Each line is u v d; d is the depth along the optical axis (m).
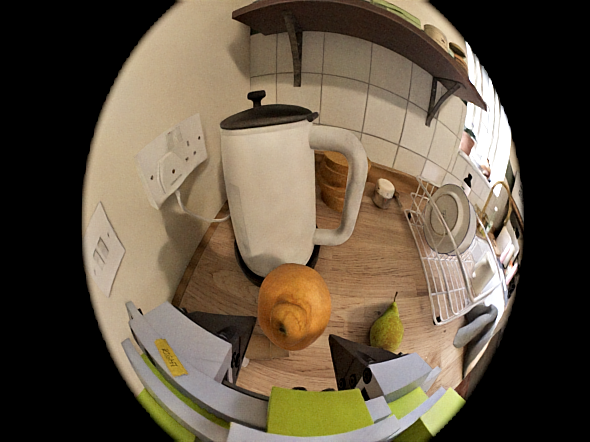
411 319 0.188
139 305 0.096
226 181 0.154
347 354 0.070
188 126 0.168
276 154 0.127
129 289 0.080
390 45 0.178
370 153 0.449
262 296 0.102
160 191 0.139
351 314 0.211
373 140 0.418
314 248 0.276
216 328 0.054
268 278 0.113
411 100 0.287
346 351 0.073
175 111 0.145
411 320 0.187
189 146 0.184
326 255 0.287
